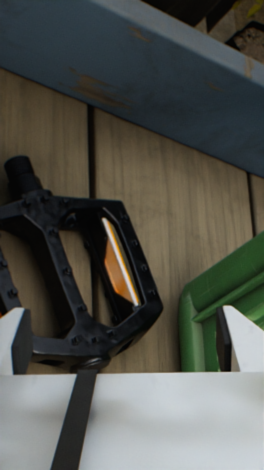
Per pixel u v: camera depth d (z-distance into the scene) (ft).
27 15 1.629
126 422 0.591
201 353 1.739
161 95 1.858
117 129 1.901
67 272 1.594
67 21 1.651
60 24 1.656
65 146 1.796
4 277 1.513
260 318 1.633
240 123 1.960
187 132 1.973
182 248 1.912
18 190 1.611
